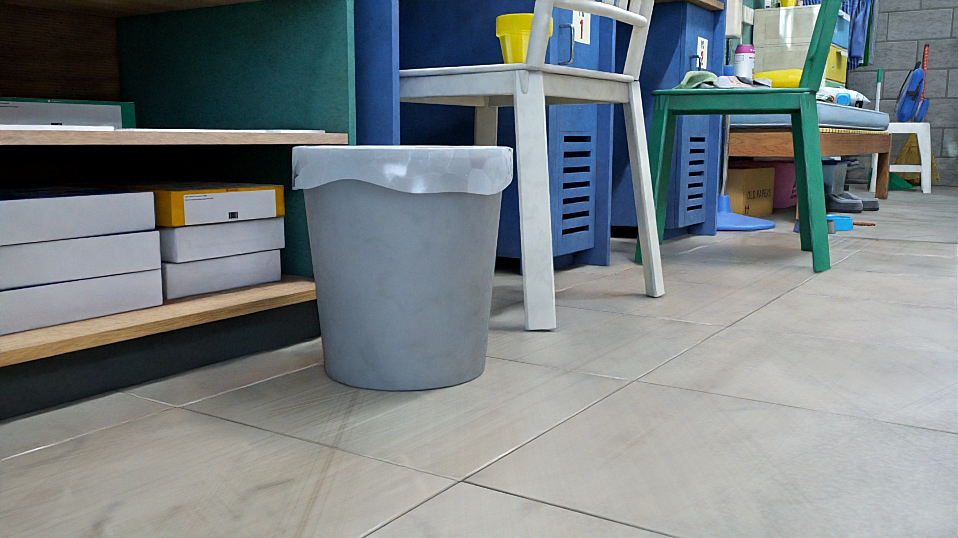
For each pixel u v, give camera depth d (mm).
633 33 1651
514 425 955
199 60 1509
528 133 1414
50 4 1458
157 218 1211
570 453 870
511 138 1971
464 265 1072
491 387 1100
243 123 1470
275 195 1348
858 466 838
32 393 992
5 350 928
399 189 1004
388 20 1387
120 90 1640
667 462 846
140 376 1111
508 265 2170
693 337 1384
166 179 1599
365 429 940
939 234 2913
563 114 1968
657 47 2621
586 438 913
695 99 2118
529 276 1415
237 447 883
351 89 1339
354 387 1098
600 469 828
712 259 2285
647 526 707
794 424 961
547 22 1383
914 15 5961
